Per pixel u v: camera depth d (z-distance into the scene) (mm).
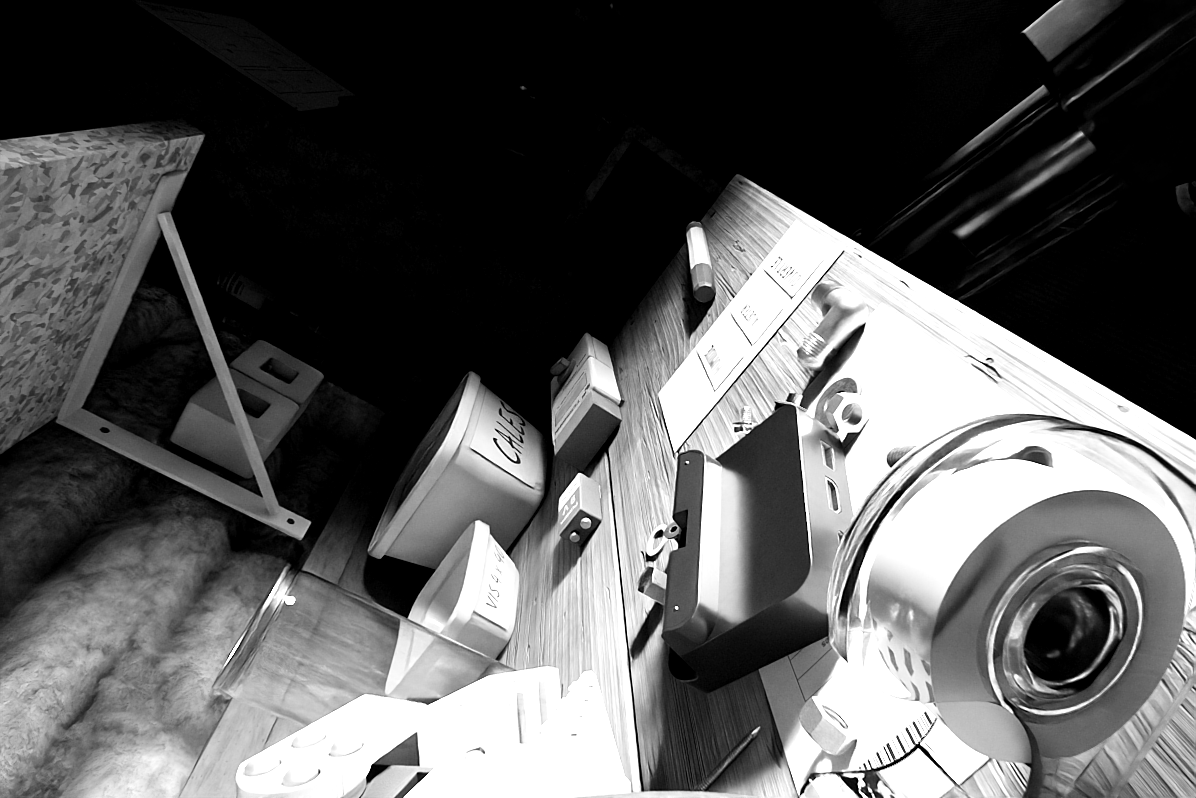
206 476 563
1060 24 938
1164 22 817
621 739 301
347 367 3676
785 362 354
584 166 2015
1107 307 1192
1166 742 138
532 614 469
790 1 2677
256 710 441
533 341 1775
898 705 193
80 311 457
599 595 396
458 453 546
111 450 547
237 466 587
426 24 2504
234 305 3337
